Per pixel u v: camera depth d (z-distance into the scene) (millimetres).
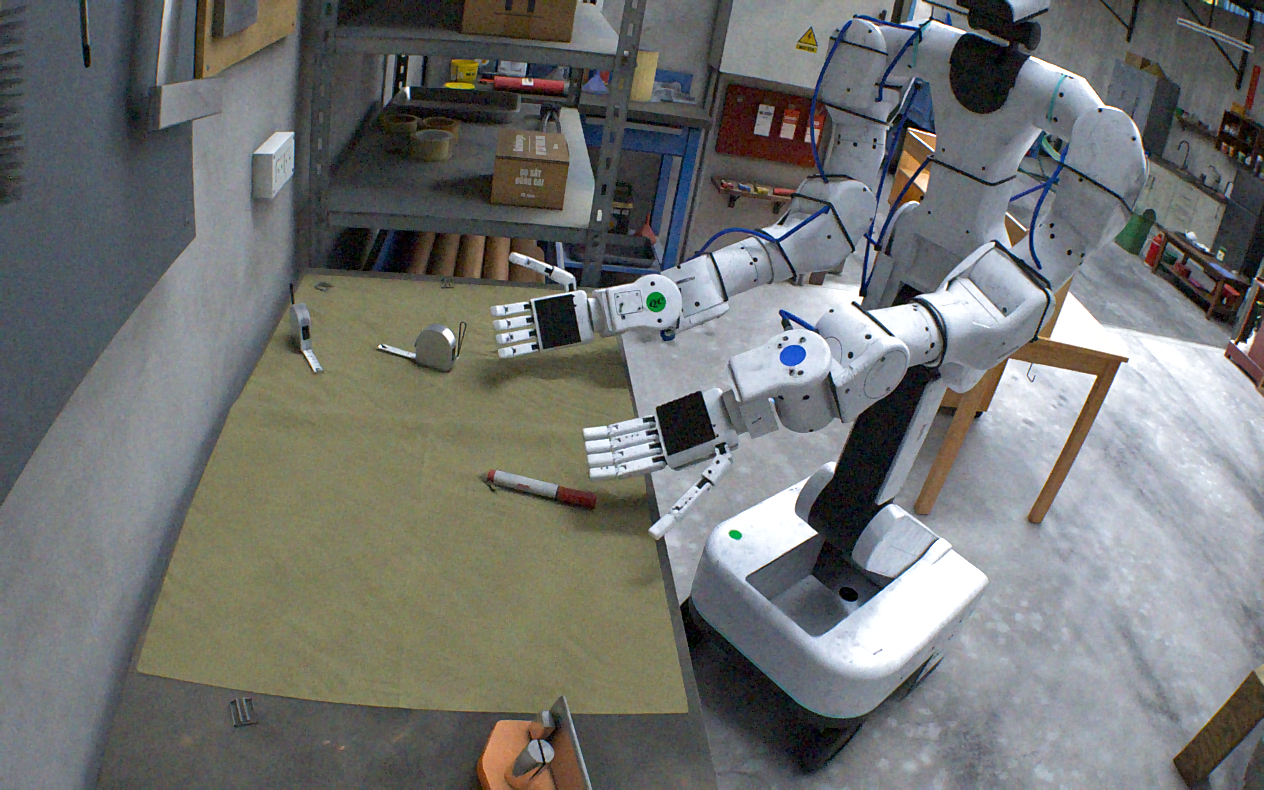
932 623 1516
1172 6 7029
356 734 635
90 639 585
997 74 978
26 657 455
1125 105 7778
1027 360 2152
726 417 898
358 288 1331
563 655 763
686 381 2909
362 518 873
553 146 1530
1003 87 972
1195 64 6831
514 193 1477
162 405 799
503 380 1163
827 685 1420
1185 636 2051
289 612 735
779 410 899
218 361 1002
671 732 703
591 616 814
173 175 677
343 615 749
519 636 774
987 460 2787
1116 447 3050
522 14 1288
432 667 719
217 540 790
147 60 556
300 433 977
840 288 3914
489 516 917
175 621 682
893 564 1558
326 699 658
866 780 1575
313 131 1270
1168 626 2090
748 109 3344
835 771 1592
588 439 940
